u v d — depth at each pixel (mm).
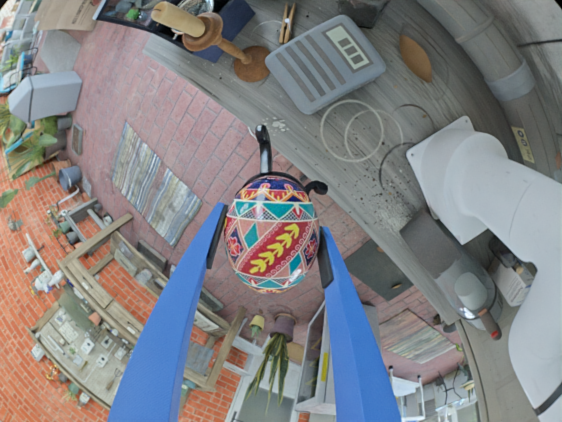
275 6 174
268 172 84
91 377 756
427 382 2318
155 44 219
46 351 530
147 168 1291
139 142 1196
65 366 628
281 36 191
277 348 1431
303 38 144
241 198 78
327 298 76
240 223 73
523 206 75
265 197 74
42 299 800
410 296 1352
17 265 682
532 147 105
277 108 253
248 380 1755
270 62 163
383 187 274
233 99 257
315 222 81
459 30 88
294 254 73
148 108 1066
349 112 236
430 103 198
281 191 76
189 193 1309
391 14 146
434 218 267
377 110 225
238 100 257
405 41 158
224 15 151
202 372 1093
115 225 1398
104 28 709
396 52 177
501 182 103
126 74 948
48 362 520
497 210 108
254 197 75
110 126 1186
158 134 1148
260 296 1671
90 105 1112
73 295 922
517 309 229
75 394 514
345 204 300
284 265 73
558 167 75
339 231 1218
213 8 143
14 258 672
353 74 153
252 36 204
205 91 257
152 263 1811
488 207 122
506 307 266
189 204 1353
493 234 250
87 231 1563
